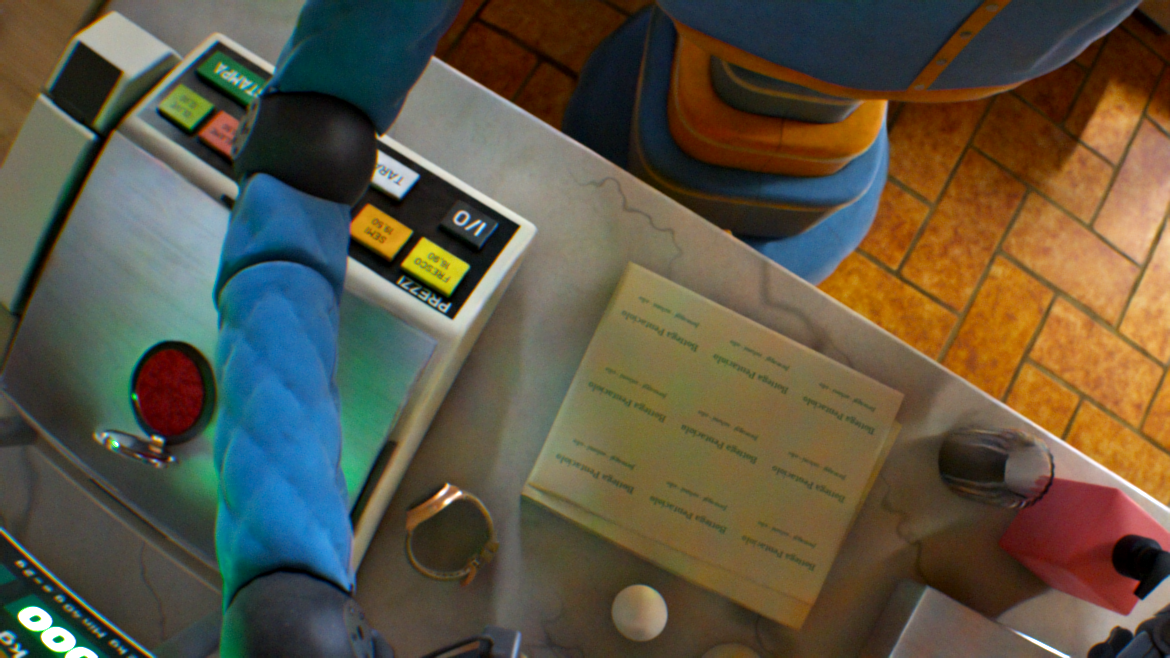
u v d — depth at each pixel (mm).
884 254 1735
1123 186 1900
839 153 1113
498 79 1518
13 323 474
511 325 689
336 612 338
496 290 630
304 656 317
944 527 797
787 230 1420
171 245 510
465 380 678
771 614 733
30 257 468
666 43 1163
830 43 718
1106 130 1891
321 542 352
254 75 577
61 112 475
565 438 686
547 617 693
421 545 664
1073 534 713
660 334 709
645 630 663
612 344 698
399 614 657
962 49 731
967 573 803
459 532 674
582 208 707
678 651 725
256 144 428
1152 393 1916
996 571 811
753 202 1221
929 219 1765
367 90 456
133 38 515
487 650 377
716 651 721
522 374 691
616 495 697
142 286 503
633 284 703
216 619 457
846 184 1236
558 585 697
